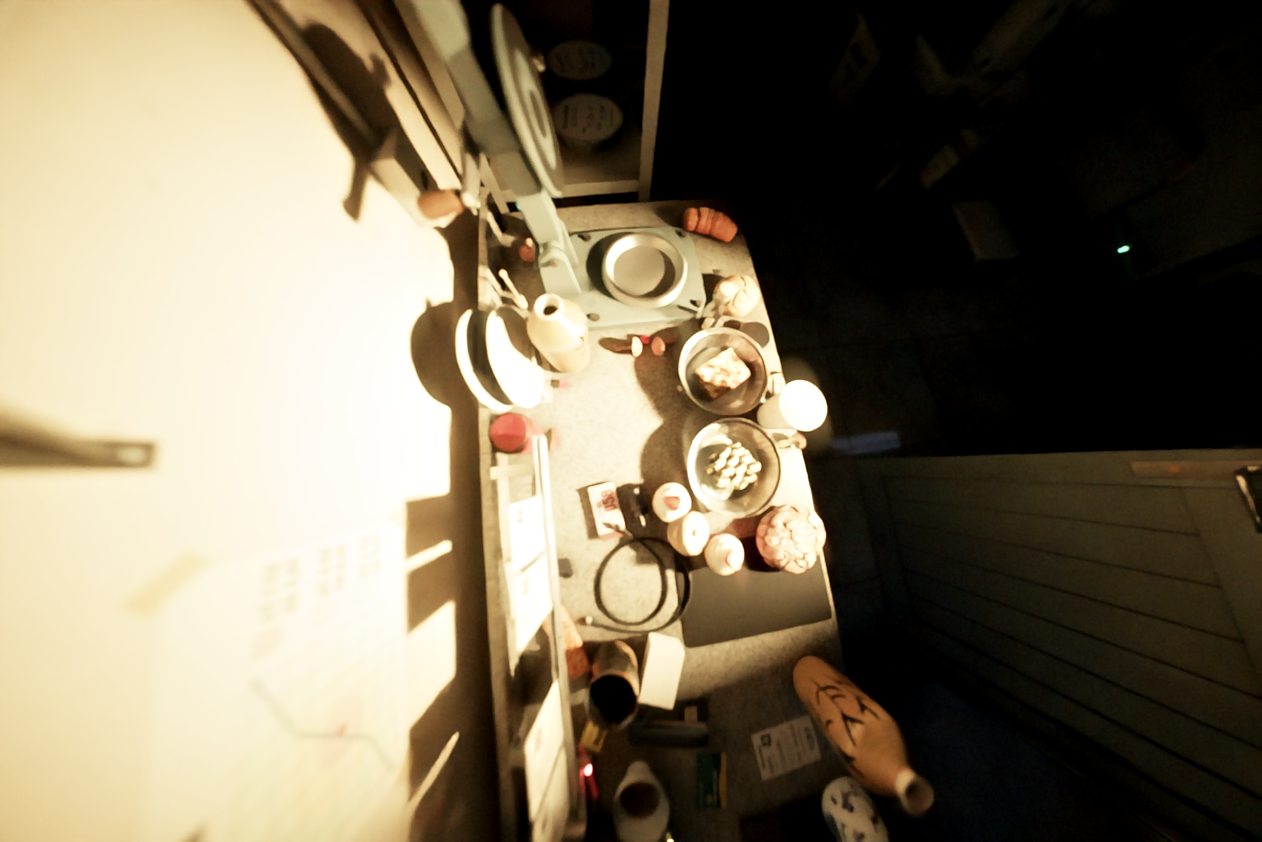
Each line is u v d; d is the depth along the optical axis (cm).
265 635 20.0
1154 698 58.0
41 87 13.1
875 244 173.1
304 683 21.9
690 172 183.1
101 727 12.9
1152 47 177.2
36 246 12.7
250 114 22.6
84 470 13.4
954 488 98.9
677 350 58.6
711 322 54.6
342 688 24.8
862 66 147.7
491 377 45.0
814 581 50.0
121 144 15.6
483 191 57.0
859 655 126.6
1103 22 98.4
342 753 23.8
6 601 11.1
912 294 170.6
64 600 12.5
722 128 193.5
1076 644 70.0
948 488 100.9
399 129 36.4
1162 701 56.9
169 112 17.7
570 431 54.3
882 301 168.4
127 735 13.6
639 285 58.9
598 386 56.4
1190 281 178.0
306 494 24.5
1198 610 52.6
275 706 19.8
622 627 47.6
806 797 43.0
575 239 60.8
